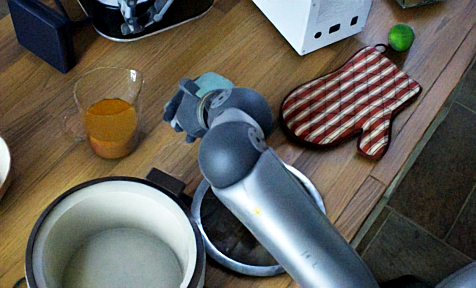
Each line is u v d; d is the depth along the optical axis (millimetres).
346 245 666
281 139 1224
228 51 1351
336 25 1320
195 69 1315
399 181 2112
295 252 648
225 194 657
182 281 978
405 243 2129
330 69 1341
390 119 1254
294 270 659
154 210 976
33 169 1145
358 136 1227
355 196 1159
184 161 1179
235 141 645
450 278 645
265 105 725
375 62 1329
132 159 1173
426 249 2121
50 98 1244
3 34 1340
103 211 990
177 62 1323
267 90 1294
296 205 650
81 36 1349
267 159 653
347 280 647
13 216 1085
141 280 984
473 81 2600
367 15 1360
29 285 847
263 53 1355
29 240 886
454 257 2109
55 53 1242
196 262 885
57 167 1151
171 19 1293
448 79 1351
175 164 1174
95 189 955
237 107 709
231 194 651
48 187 1125
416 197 2242
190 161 1180
